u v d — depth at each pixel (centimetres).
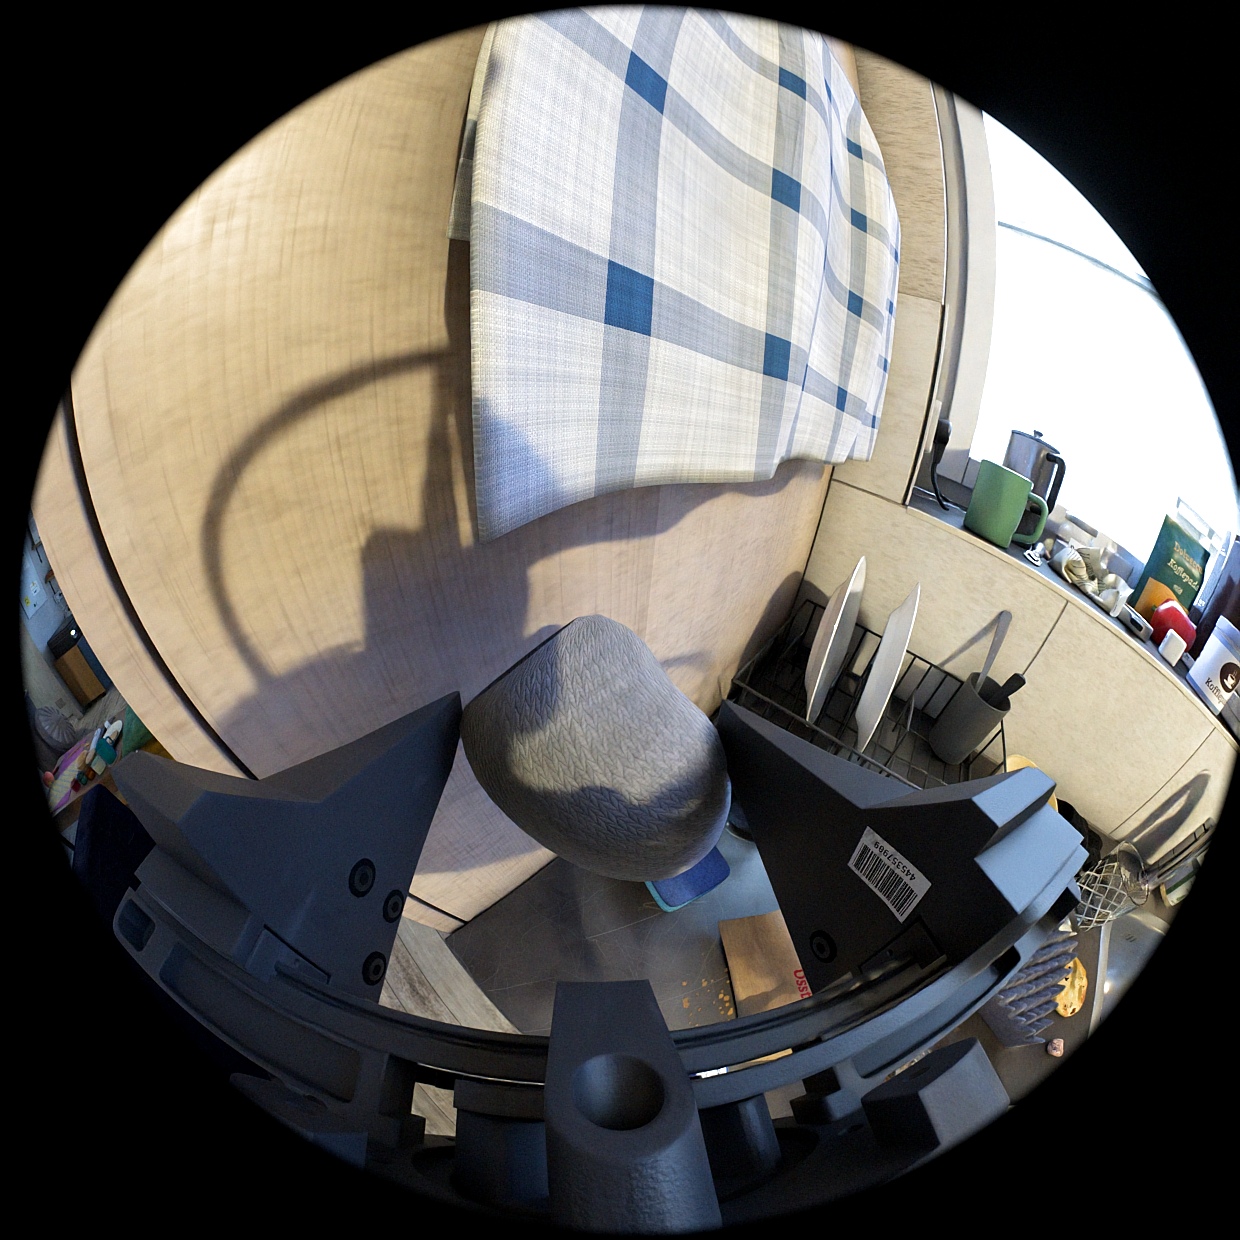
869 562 41.0
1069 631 22.4
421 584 9.9
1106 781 18.0
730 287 6.4
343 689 8.9
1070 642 22.5
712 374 7.6
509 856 21.4
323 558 7.1
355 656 8.9
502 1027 52.5
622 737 7.4
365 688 9.5
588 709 7.5
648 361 6.1
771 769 7.4
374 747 5.6
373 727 10.2
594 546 15.0
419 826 6.5
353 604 8.3
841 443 18.0
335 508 6.9
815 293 7.9
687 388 7.3
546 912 22.9
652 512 16.9
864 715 29.6
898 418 30.8
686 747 8.1
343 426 6.1
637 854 7.7
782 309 7.4
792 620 45.5
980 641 32.6
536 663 8.0
